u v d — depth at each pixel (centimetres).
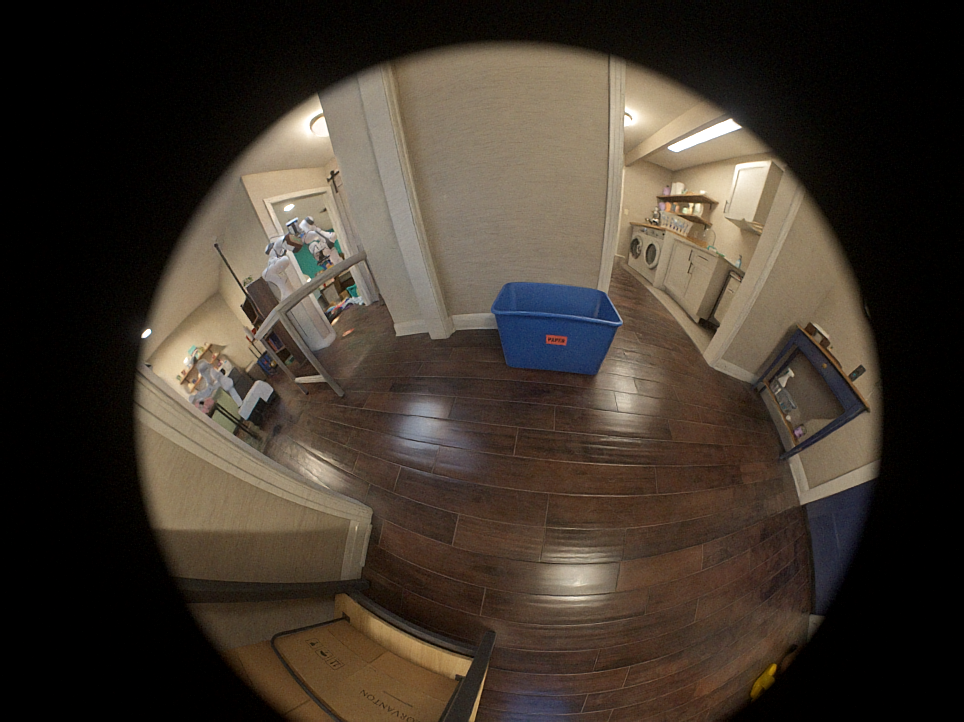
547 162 31.5
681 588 33.2
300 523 28.2
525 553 54.3
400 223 53.1
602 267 73.7
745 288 39.1
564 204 50.0
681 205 92.3
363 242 65.2
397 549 54.8
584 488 64.9
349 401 100.2
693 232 103.9
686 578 34.9
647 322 126.2
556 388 90.7
